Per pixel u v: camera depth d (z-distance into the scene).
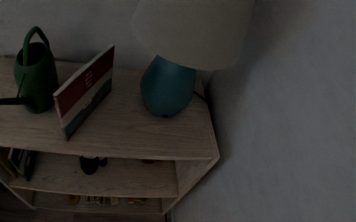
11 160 0.525
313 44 0.341
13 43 0.556
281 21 0.428
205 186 0.738
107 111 0.552
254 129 0.505
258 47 0.512
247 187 0.502
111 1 0.521
